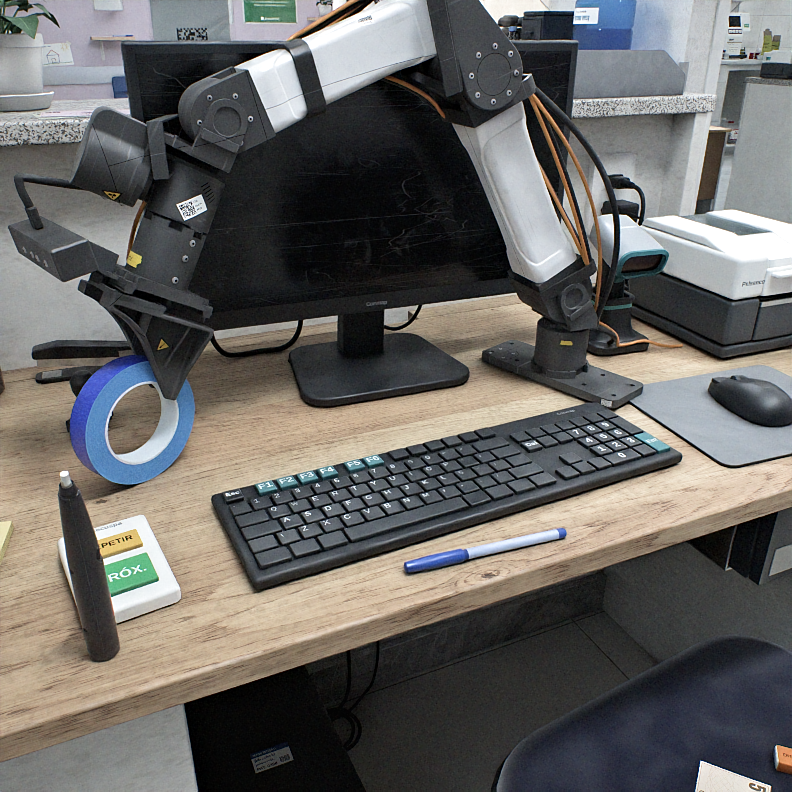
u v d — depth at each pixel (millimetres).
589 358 999
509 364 947
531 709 1411
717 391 869
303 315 877
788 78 4229
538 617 1580
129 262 666
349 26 658
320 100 665
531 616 1569
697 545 848
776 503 716
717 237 983
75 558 476
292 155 798
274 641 534
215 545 634
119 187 631
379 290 899
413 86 742
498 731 1367
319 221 838
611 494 705
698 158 1223
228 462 756
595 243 989
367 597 576
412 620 574
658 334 1079
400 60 682
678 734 802
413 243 890
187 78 732
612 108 1113
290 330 1090
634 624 1562
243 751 907
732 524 699
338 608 565
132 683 500
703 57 3376
